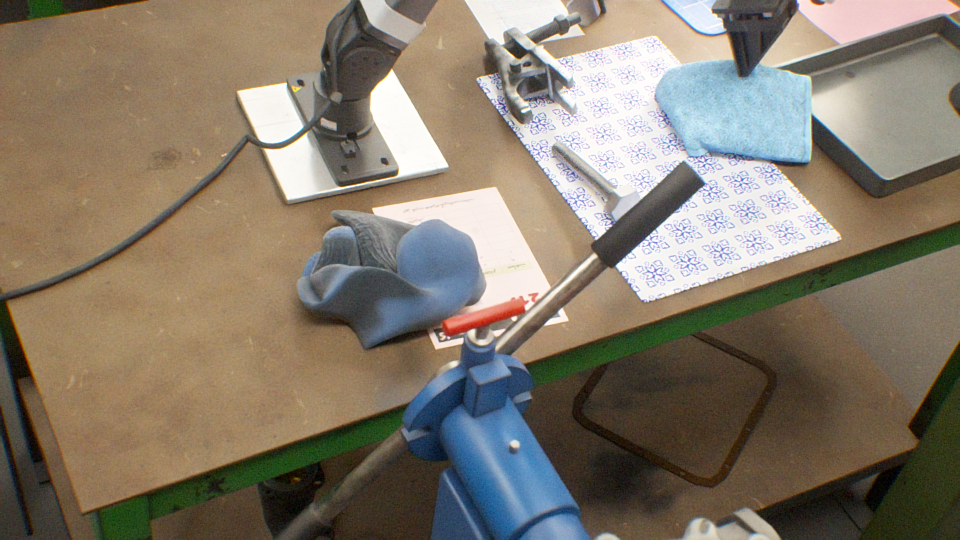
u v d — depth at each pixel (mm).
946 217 1519
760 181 1524
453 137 1521
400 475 1879
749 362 2102
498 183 1475
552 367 1336
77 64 1531
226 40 1595
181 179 1421
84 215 1368
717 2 1446
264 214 1399
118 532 1176
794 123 1541
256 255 1357
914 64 1711
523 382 1123
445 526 1142
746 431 2003
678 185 1059
